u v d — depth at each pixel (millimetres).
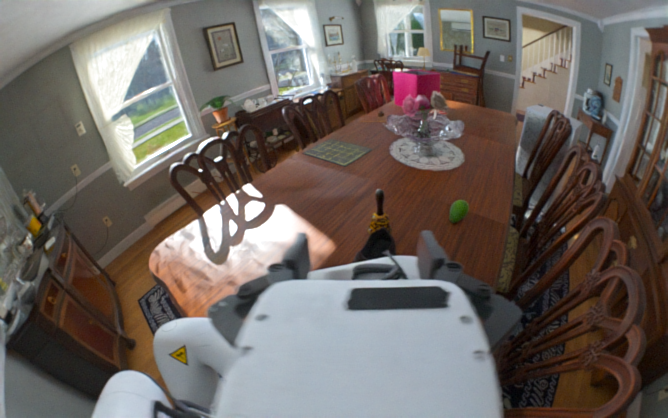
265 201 965
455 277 115
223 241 816
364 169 1039
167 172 2347
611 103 1289
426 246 148
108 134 1674
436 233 693
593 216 394
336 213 838
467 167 948
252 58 2584
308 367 68
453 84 3189
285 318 91
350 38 3721
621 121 1100
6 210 793
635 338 128
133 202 2128
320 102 1492
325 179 1021
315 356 72
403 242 690
